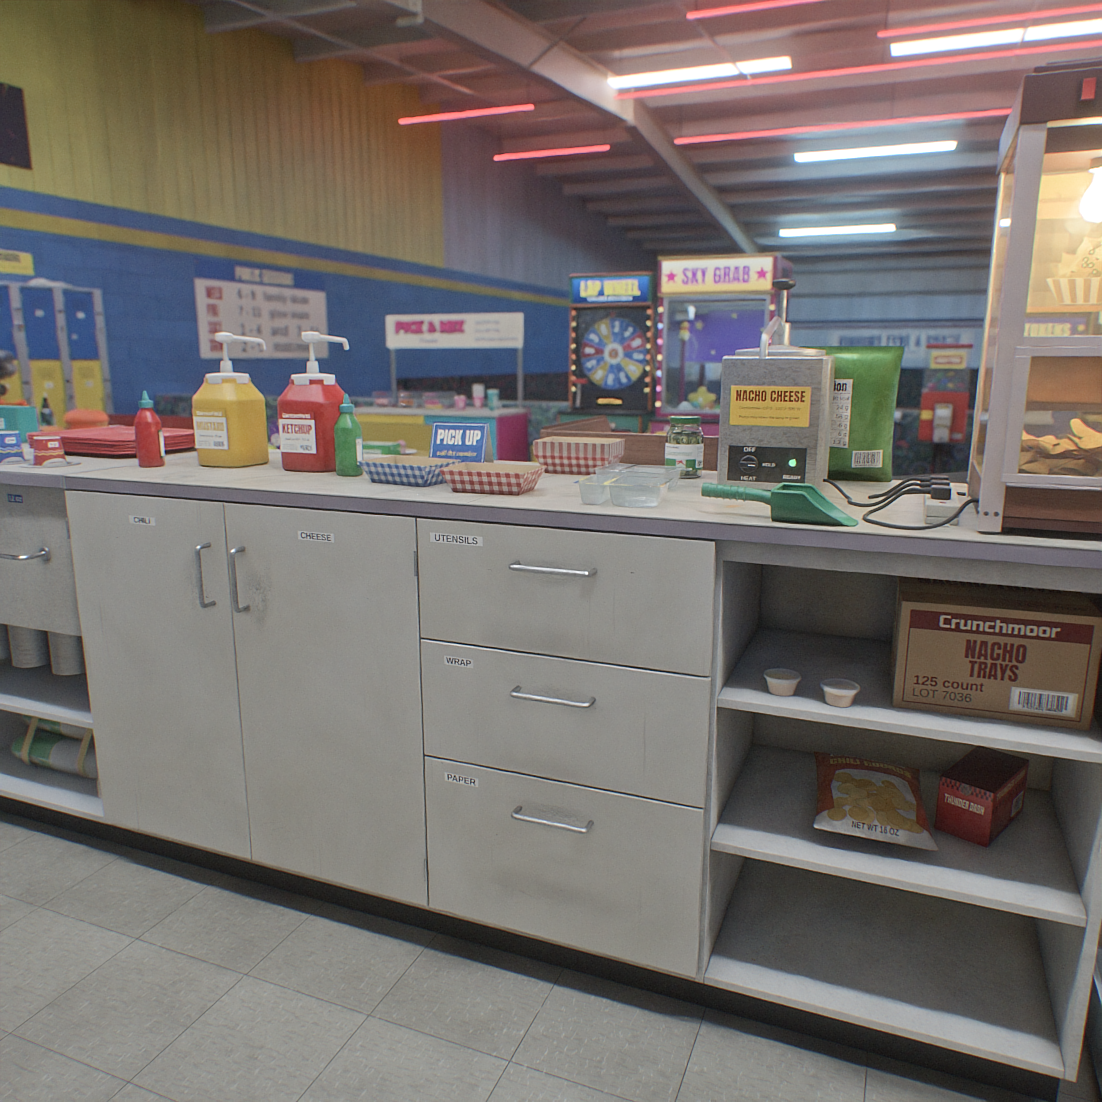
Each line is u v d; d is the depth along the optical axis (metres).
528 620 1.645
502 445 6.782
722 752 1.659
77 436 2.396
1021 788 1.693
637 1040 1.673
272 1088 1.561
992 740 1.396
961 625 1.449
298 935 1.975
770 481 1.726
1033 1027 1.546
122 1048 1.651
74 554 2.071
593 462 2.004
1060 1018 1.520
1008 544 1.309
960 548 1.335
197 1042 1.666
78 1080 1.577
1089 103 1.191
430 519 1.682
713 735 1.571
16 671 2.567
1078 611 1.411
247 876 2.181
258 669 1.924
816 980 1.664
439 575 1.699
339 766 1.892
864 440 1.862
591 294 6.337
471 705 1.731
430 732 1.782
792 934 1.796
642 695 1.587
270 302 10.134
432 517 1.702
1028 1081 1.541
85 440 2.373
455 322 7.205
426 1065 1.613
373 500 1.721
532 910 1.775
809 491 1.506
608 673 1.604
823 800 1.646
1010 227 1.262
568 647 1.624
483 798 1.765
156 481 1.927
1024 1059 1.476
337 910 2.065
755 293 5.613
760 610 1.962
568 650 1.625
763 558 1.474
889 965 1.705
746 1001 1.721
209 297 9.262
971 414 5.987
